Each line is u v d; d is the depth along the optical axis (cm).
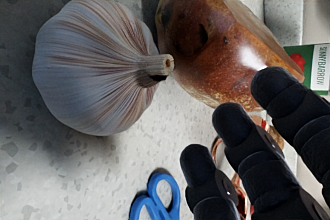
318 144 6.0
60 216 10.9
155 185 16.0
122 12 8.6
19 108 9.1
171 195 19.1
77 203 11.6
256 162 7.8
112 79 7.7
